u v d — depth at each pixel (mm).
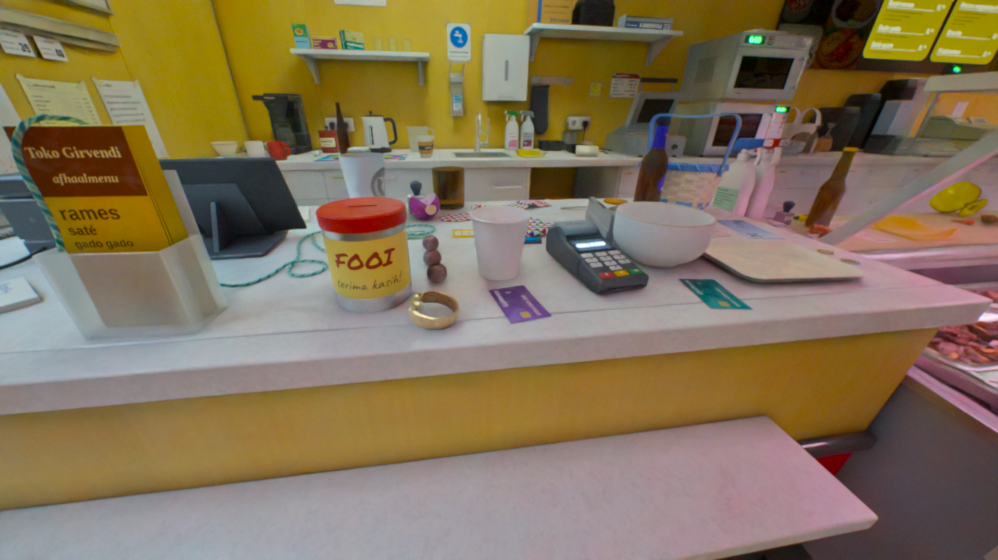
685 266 546
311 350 344
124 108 1300
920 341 514
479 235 467
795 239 674
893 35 2454
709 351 453
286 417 397
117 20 1289
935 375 609
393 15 2006
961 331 642
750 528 387
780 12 2304
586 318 403
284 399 384
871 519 397
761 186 952
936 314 446
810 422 568
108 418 361
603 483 434
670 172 803
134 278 350
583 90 2343
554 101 2347
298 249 585
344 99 2159
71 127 292
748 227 743
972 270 889
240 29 1930
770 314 414
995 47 2608
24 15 960
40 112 1017
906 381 561
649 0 2162
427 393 412
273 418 394
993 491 474
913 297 457
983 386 524
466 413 437
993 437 471
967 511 499
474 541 373
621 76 2336
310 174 1747
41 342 350
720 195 989
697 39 2304
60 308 412
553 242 558
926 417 540
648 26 2102
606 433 498
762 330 409
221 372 325
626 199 984
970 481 495
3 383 298
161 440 385
